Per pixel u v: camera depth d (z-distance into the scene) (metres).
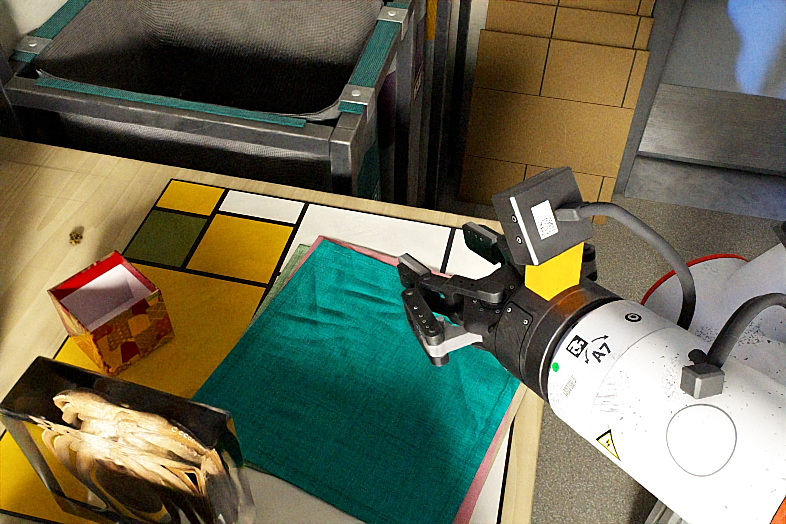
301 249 0.752
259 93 1.234
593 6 1.779
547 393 0.436
